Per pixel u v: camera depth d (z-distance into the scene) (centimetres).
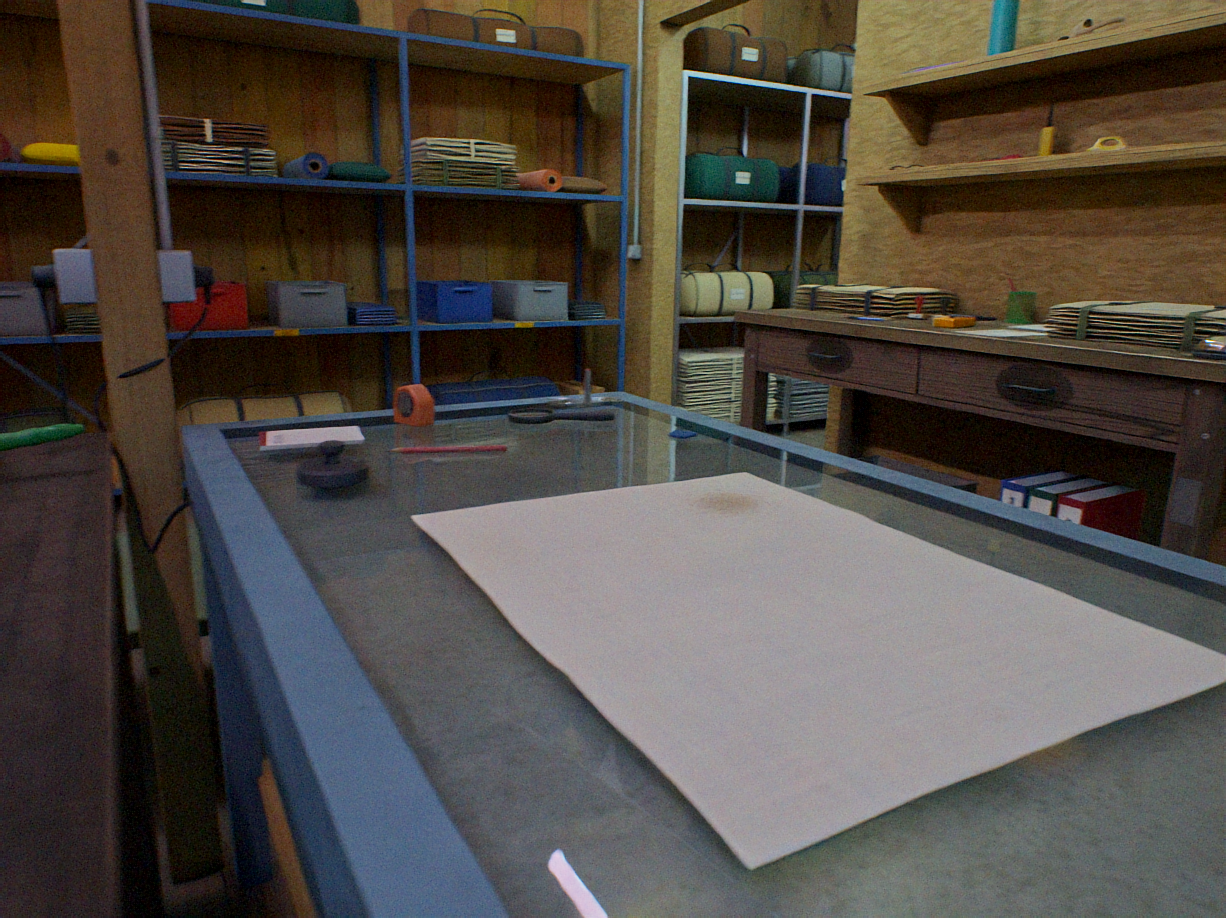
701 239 552.1
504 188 434.7
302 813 55.2
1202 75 224.8
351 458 111.2
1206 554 187.4
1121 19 227.4
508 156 429.5
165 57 384.6
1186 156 208.5
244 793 151.2
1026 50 241.0
